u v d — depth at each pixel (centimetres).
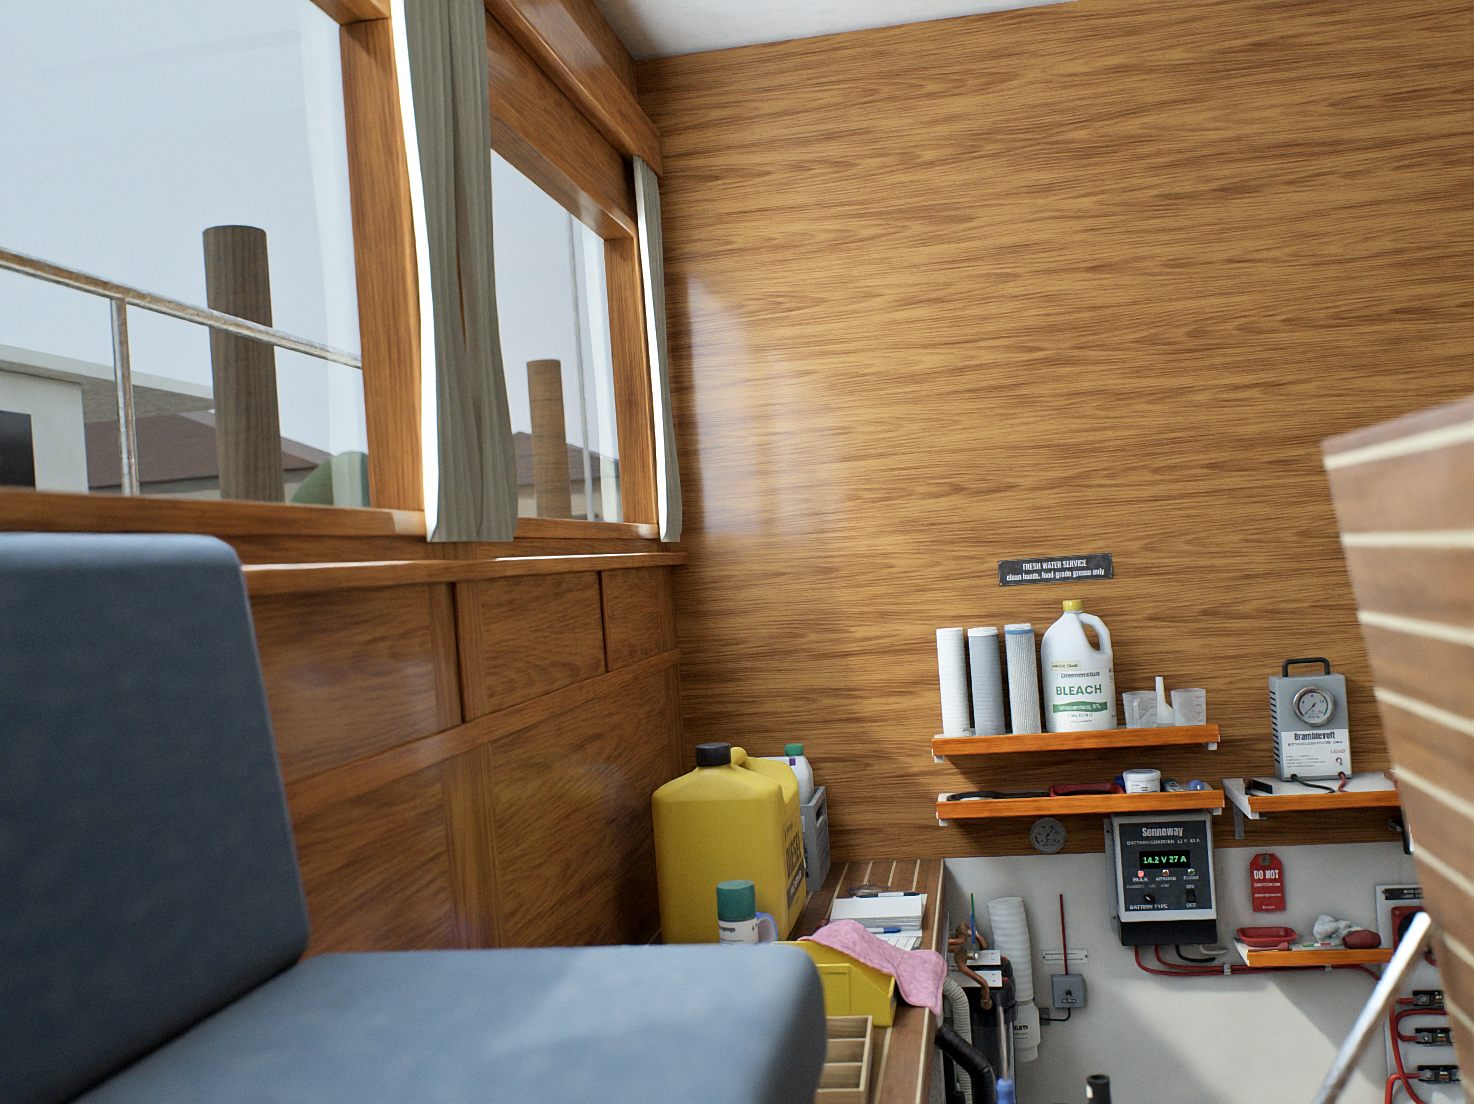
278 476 664.1
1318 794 279.7
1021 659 302.5
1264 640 311.1
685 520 334.1
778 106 329.1
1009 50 319.5
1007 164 319.9
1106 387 316.5
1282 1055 311.3
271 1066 93.0
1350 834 308.3
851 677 327.5
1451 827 86.7
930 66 322.7
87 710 98.3
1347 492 94.0
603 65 282.2
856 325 326.4
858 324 326.3
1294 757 302.3
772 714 330.9
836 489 327.6
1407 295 305.0
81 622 99.6
